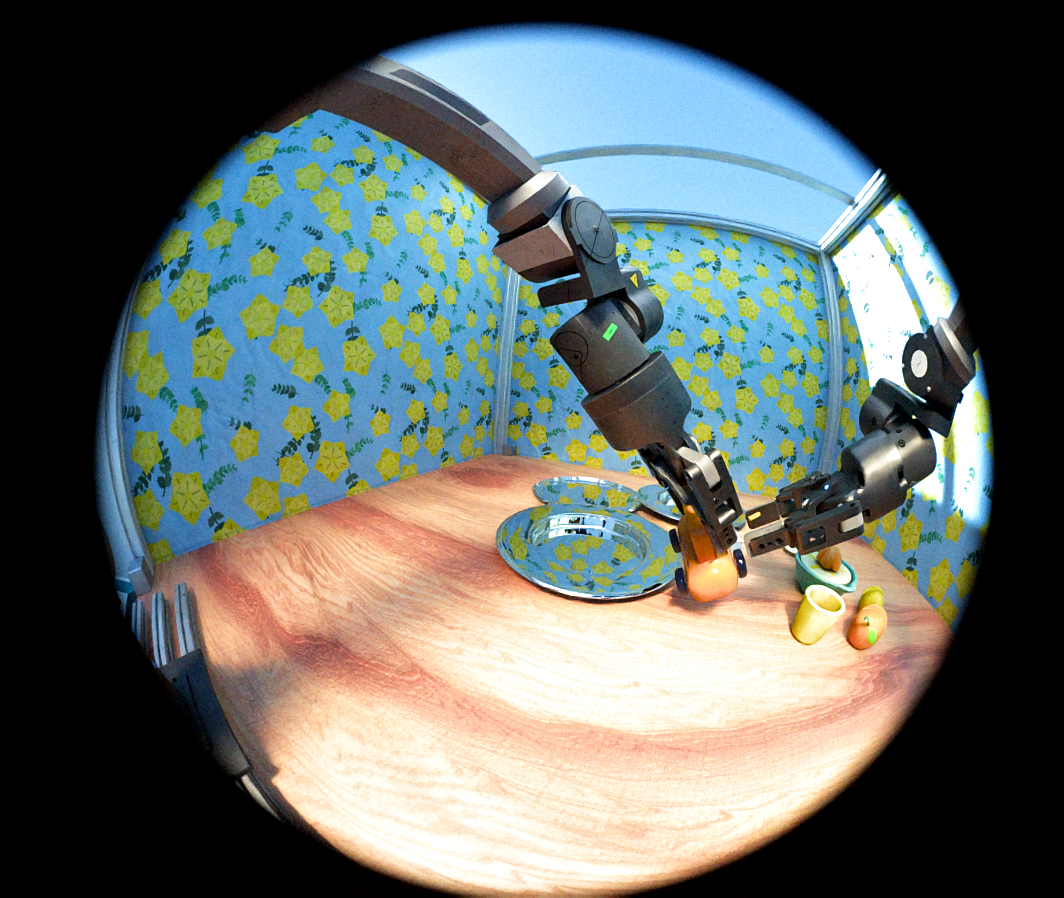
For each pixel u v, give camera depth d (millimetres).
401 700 130
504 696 154
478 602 261
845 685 79
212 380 180
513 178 94
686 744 100
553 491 634
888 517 263
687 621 236
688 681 160
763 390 643
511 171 89
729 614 236
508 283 842
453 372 723
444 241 539
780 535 160
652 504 524
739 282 591
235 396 226
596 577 287
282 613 163
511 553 324
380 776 63
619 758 100
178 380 119
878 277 190
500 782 81
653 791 68
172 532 120
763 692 124
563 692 161
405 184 350
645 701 147
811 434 593
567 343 173
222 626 101
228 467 230
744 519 453
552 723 132
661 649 202
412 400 607
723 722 110
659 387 163
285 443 331
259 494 289
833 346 476
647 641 214
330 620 183
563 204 112
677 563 312
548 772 91
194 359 138
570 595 257
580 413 884
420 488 576
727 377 683
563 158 419
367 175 258
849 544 340
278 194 131
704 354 697
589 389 191
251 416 261
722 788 53
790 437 629
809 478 201
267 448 299
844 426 487
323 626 173
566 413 901
